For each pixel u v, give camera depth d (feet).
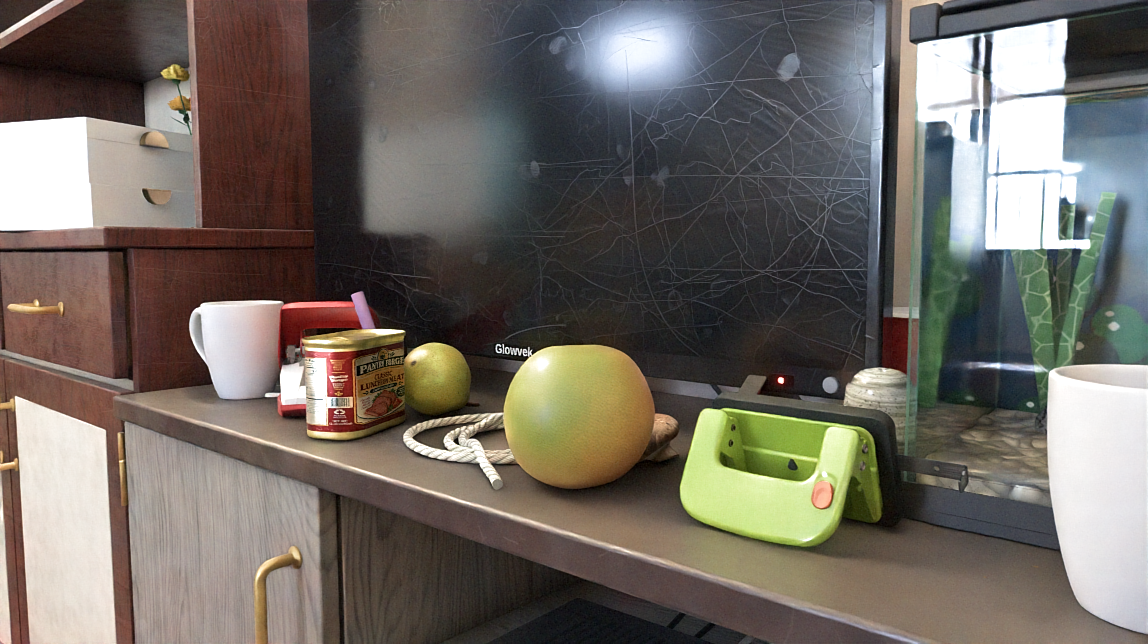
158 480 2.818
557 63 2.483
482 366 3.775
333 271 3.364
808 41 1.953
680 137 2.209
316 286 3.462
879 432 1.465
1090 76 1.788
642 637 2.198
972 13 1.438
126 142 3.608
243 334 2.835
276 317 2.918
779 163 2.023
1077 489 1.128
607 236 2.398
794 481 1.463
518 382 1.754
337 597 2.199
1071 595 1.230
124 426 2.993
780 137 2.017
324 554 2.163
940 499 1.533
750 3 2.047
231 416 2.601
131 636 3.173
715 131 2.136
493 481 1.781
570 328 2.518
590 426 1.657
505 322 2.707
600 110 2.385
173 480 2.735
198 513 2.623
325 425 2.244
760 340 2.089
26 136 3.534
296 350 2.784
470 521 1.694
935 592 1.242
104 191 3.501
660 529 1.528
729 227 2.127
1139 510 1.061
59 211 3.506
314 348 2.235
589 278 2.454
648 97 2.270
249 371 2.867
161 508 2.817
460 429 2.282
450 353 2.549
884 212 1.868
